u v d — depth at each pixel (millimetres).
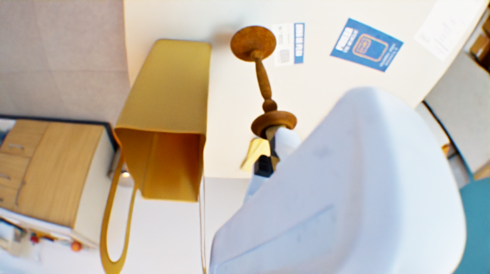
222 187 1797
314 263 56
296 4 284
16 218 727
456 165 1131
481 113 871
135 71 352
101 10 819
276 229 89
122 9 844
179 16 285
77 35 888
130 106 201
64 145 1163
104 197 1375
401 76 404
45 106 1223
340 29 319
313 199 72
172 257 1322
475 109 918
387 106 55
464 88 1000
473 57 1012
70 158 1122
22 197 839
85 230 1014
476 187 1119
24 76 976
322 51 355
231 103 440
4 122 1120
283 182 98
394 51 352
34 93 1108
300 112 478
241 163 628
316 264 54
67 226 860
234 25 308
